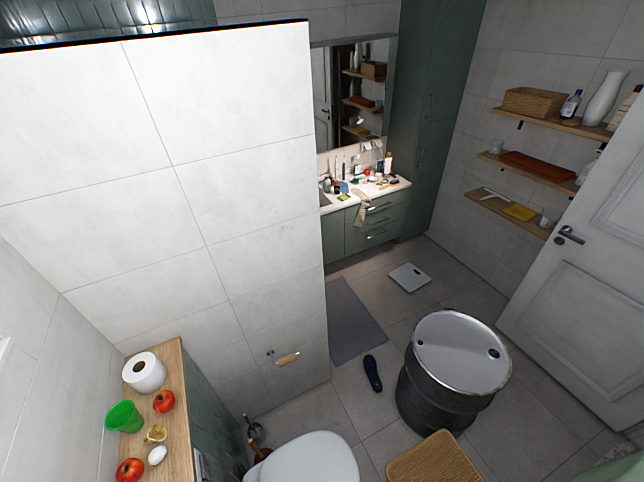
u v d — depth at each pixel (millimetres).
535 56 1761
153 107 690
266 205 989
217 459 1124
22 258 755
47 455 621
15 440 563
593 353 1675
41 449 612
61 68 586
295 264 1225
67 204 731
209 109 744
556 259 1697
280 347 1555
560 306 1762
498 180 2247
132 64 629
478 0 1875
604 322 1569
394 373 2083
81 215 759
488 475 1608
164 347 1128
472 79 2174
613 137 1295
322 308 1511
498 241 2426
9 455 541
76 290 874
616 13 1402
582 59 1569
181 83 686
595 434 1719
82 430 751
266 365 1601
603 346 1613
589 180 1428
